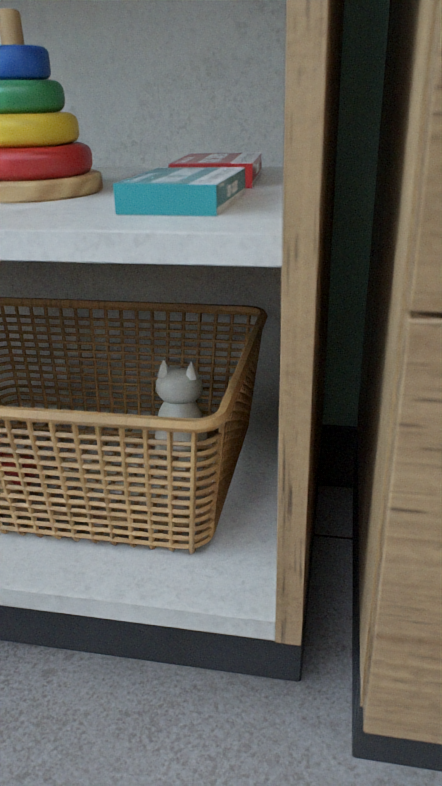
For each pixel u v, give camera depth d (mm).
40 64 452
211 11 591
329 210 499
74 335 697
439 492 299
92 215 400
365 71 597
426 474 296
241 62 605
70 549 512
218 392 761
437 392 278
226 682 533
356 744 462
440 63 225
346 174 639
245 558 497
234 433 541
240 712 507
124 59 623
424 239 252
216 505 493
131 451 449
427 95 248
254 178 506
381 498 329
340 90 608
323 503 761
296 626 434
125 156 663
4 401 765
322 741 483
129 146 658
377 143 622
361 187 642
